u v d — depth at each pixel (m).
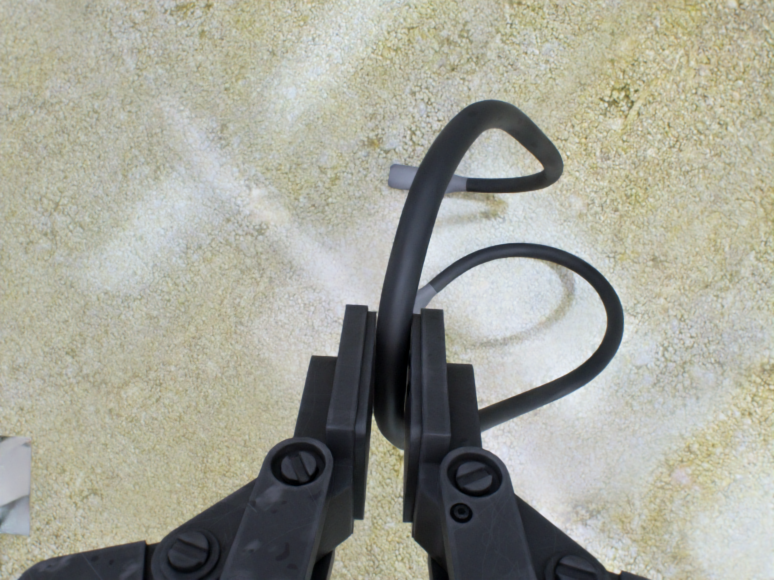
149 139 0.336
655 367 0.328
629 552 0.332
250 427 0.339
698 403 0.327
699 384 0.327
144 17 0.334
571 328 0.329
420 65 0.328
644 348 0.328
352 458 0.109
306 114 0.332
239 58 0.332
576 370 0.248
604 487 0.331
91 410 0.343
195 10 0.333
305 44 0.331
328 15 0.329
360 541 0.338
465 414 0.119
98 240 0.340
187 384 0.340
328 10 0.329
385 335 0.129
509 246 0.321
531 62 0.325
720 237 0.324
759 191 0.322
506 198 0.328
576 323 0.329
